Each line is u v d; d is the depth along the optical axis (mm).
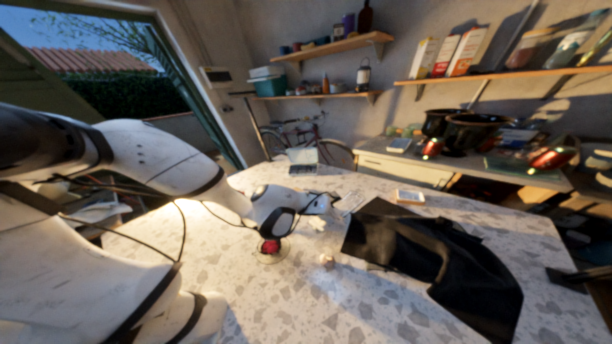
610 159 676
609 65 599
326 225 430
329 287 479
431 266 466
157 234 725
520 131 821
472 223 634
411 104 1183
